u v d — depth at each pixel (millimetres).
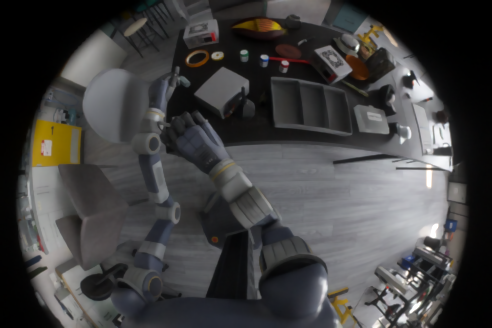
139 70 910
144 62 885
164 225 452
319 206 1137
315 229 1178
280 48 290
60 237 727
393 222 1122
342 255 1222
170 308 191
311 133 360
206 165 242
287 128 362
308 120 349
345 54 269
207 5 616
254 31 250
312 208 1144
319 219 1159
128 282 231
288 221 1175
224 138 376
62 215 796
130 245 1324
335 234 1180
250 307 190
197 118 219
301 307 143
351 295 1346
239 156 1092
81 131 998
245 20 237
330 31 239
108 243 821
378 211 1111
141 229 1267
